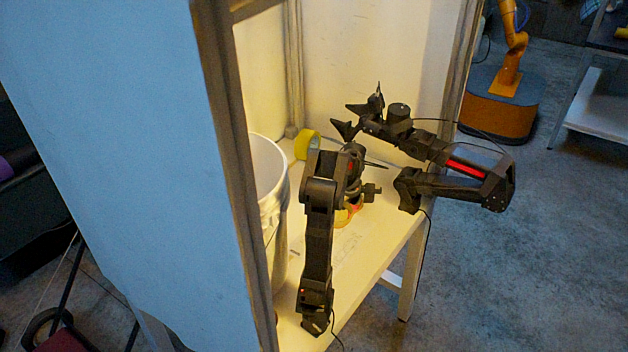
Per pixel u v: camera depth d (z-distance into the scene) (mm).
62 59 609
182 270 805
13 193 1784
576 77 2487
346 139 1251
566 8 3821
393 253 1265
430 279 2087
